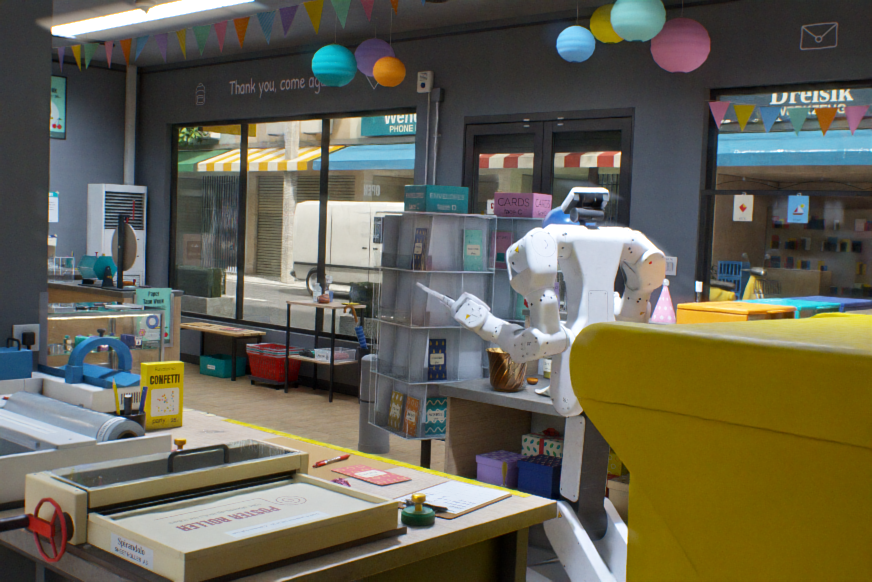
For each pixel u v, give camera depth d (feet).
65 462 6.494
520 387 12.694
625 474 13.011
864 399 4.621
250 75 31.572
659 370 5.514
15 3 10.129
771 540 5.052
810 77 20.023
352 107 28.598
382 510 5.953
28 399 7.674
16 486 6.264
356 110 28.579
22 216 10.342
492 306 14.100
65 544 5.366
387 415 14.186
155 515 5.691
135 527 5.456
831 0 19.717
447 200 13.982
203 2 24.345
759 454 5.102
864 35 19.318
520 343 9.998
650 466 5.632
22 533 5.847
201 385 29.550
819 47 19.892
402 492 7.042
